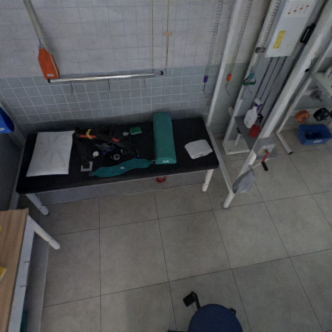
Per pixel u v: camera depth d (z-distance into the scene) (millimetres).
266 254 2311
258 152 1676
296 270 2239
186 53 2128
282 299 2090
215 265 2228
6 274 1379
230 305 2042
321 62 2423
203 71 2313
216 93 2461
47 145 2141
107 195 2358
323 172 2932
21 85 2076
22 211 1608
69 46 1890
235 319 1567
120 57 2042
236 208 2584
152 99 2470
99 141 2314
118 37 1906
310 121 3294
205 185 2546
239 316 1999
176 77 2310
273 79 2416
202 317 1561
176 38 2002
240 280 2163
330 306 2077
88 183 2062
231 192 2326
